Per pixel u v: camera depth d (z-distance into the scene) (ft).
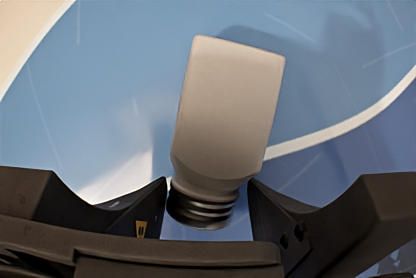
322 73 0.538
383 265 0.610
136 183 0.557
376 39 0.529
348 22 0.523
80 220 0.174
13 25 0.501
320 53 0.533
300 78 0.539
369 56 0.534
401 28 0.526
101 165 0.551
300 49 0.531
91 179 0.554
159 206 0.440
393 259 0.609
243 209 0.570
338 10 0.519
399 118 0.555
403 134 0.561
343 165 0.565
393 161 0.569
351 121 0.553
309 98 0.544
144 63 0.528
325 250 0.177
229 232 0.575
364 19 0.522
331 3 0.517
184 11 0.516
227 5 0.516
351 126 0.554
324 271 0.175
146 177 0.556
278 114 0.547
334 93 0.544
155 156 0.551
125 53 0.524
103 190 0.557
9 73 0.517
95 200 0.560
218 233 0.575
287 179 0.564
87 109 0.536
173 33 0.522
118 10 0.511
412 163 0.572
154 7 0.513
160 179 0.465
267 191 0.377
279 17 0.521
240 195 0.566
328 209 0.179
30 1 0.496
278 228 0.298
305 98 0.544
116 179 0.555
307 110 0.547
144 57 0.526
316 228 0.198
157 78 0.532
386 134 0.559
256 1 0.516
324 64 0.536
